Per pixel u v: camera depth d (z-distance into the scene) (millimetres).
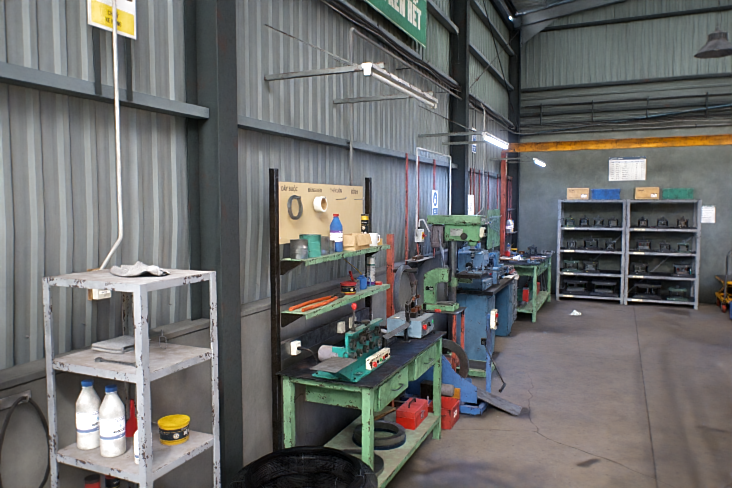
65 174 2256
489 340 5020
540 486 3546
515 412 4760
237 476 2742
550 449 4076
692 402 5017
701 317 8693
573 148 9326
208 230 2930
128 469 1936
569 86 10548
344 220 4084
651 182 10095
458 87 7080
